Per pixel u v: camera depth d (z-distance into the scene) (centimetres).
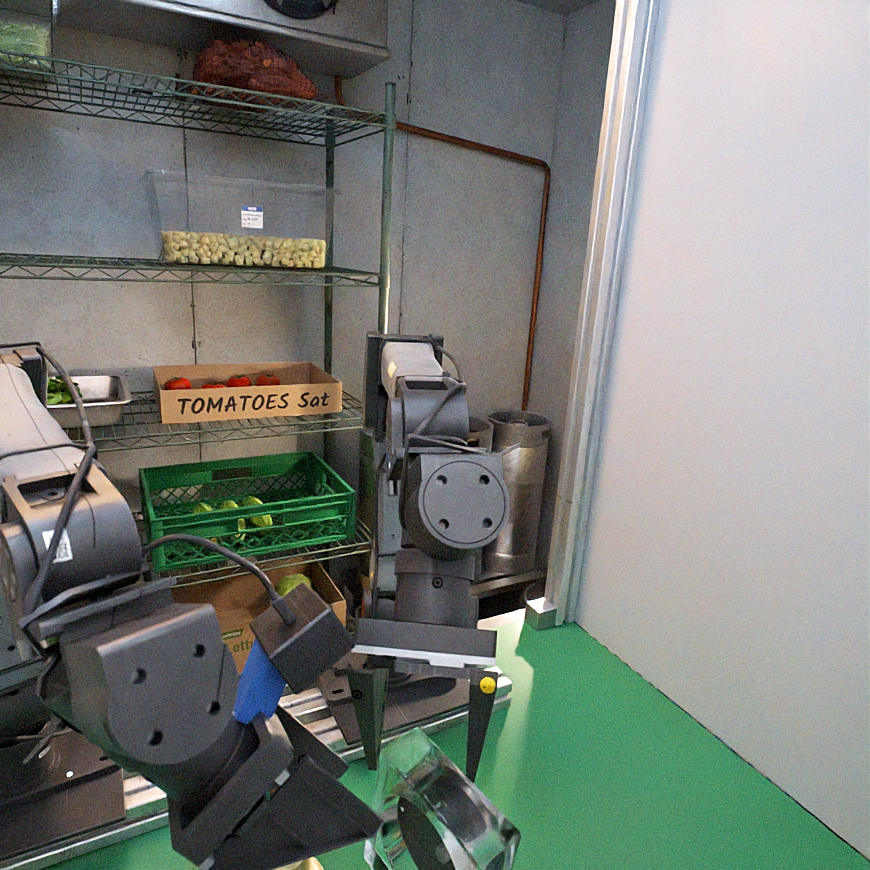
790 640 73.0
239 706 38.4
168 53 170.1
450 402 48.7
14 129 159.2
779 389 71.7
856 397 64.4
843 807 69.2
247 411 161.9
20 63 116.9
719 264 77.2
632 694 90.6
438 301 229.5
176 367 181.1
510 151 223.1
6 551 32.6
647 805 72.4
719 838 68.8
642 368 89.5
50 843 59.3
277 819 37.1
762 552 75.3
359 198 205.4
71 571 33.0
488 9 208.2
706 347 79.8
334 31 154.9
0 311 168.3
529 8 214.8
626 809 71.7
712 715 83.8
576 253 227.3
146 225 178.9
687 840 68.3
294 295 204.2
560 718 85.1
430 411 48.0
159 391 152.3
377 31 159.6
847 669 67.5
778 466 72.6
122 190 173.8
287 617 38.8
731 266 75.7
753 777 77.2
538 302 248.9
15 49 124.5
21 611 32.5
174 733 28.7
